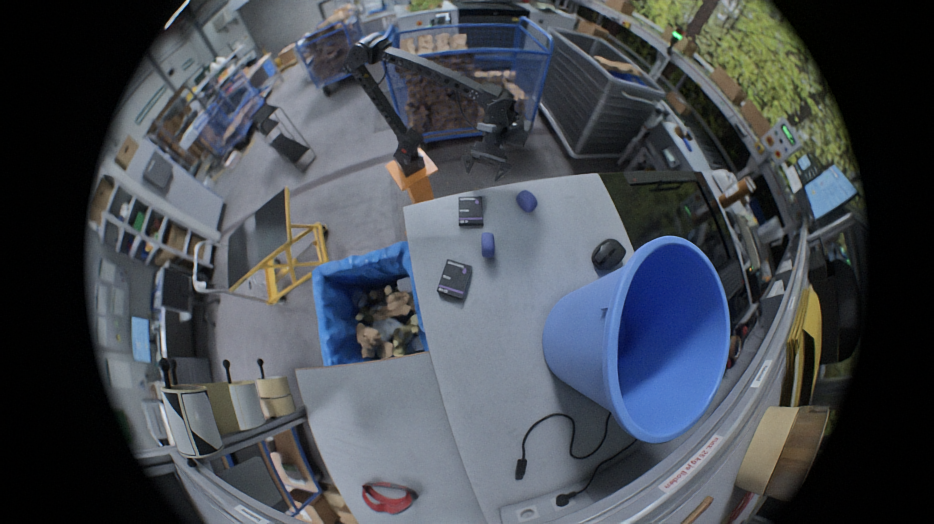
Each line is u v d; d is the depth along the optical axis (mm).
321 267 813
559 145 1979
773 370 71
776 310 162
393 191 1771
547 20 1543
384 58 377
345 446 428
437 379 494
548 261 581
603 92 1060
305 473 899
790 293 123
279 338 1396
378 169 1847
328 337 745
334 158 1900
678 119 1238
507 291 557
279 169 1892
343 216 1711
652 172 700
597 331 266
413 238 590
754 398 68
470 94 446
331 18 1291
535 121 2070
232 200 1792
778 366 71
